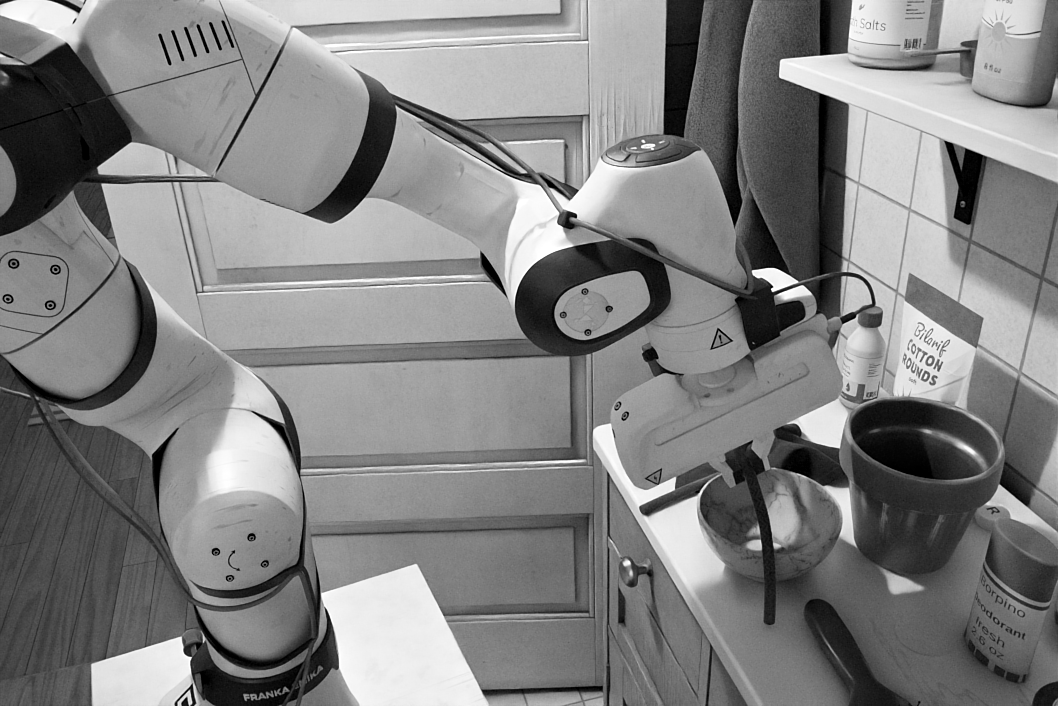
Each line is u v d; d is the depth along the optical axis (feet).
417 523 5.310
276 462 2.297
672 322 2.252
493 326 4.673
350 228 4.441
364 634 3.408
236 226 4.434
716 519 2.885
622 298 2.114
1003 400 3.176
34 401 2.312
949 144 3.059
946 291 3.385
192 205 4.399
